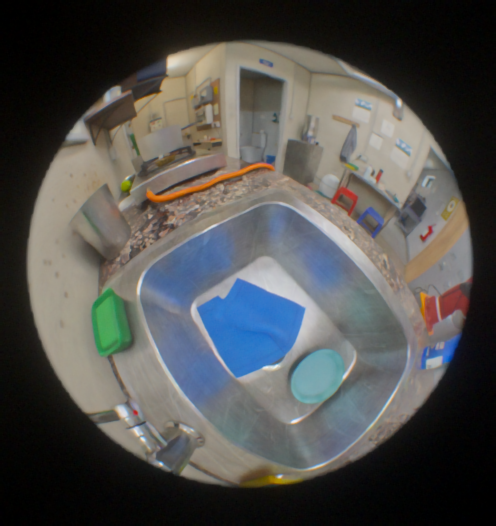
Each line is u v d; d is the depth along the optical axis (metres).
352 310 0.204
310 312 0.288
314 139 1.339
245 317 0.264
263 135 2.034
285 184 0.283
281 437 0.074
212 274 0.280
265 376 0.211
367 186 1.255
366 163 1.012
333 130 1.023
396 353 0.095
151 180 0.214
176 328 0.177
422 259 0.672
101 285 0.129
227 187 0.264
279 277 0.337
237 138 1.154
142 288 0.142
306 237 0.235
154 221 0.207
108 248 0.137
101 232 0.108
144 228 0.197
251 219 0.239
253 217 0.238
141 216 0.221
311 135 1.233
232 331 0.262
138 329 0.106
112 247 0.144
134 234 0.190
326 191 1.774
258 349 0.240
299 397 0.165
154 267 0.163
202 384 0.116
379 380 0.087
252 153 2.386
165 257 0.169
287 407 0.161
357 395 0.101
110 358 0.072
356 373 0.164
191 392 0.087
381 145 0.567
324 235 0.198
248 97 1.242
